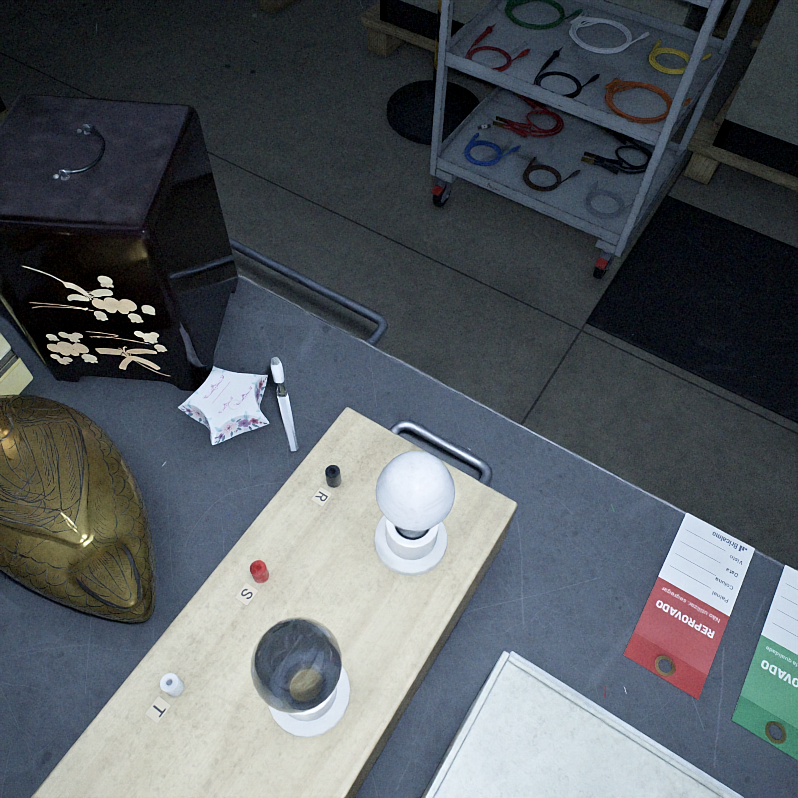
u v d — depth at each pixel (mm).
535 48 1794
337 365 804
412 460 486
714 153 2131
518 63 1756
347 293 1939
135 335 701
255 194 2145
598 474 736
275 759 496
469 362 1821
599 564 683
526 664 443
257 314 842
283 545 582
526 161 2033
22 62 2484
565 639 644
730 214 2148
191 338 711
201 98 2396
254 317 839
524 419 1732
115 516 614
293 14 2694
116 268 619
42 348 732
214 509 705
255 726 507
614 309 1925
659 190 1944
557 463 742
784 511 1614
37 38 2566
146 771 490
